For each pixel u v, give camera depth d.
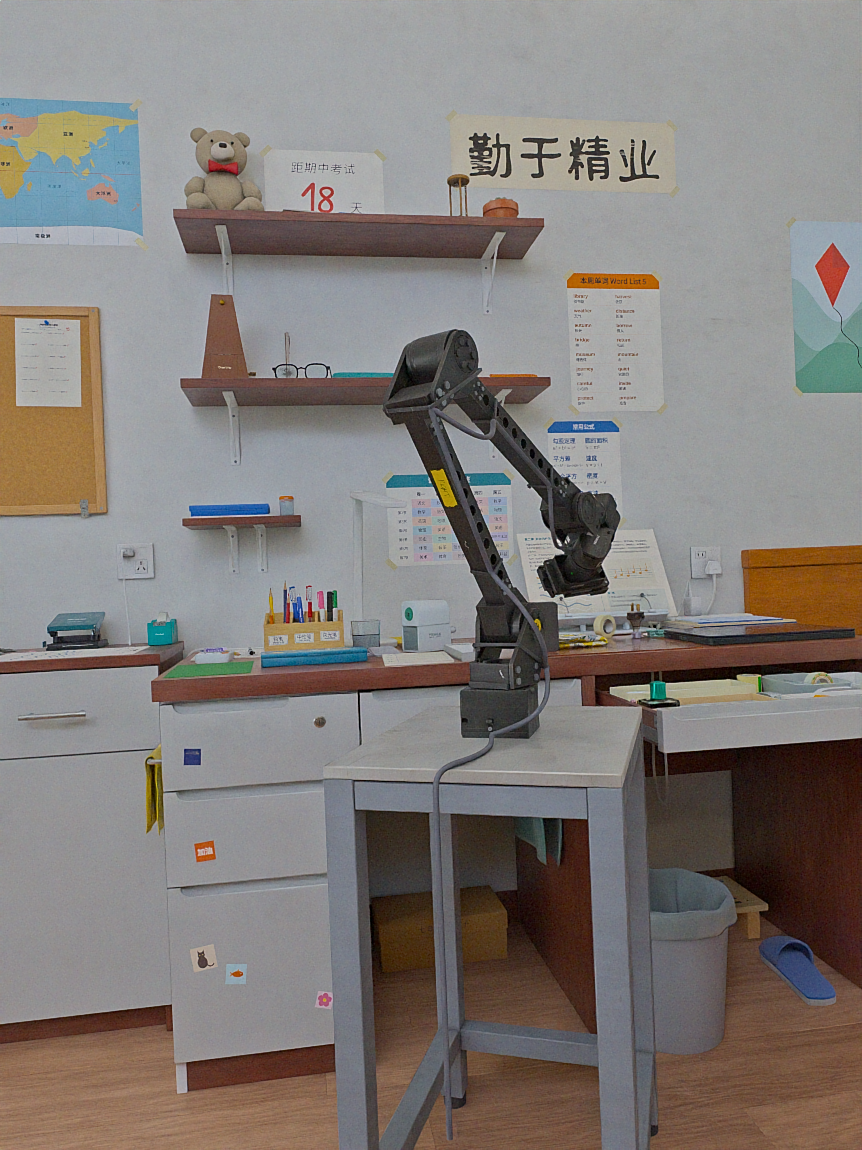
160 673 1.738
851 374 2.377
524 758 1.037
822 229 2.364
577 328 2.252
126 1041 1.707
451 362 1.068
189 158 2.098
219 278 2.109
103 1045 1.695
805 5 2.359
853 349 2.378
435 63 2.196
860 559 2.310
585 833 1.636
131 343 2.076
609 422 2.266
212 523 1.949
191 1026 1.504
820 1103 1.423
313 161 2.145
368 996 1.052
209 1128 1.423
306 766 1.537
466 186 2.085
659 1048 1.592
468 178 2.058
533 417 2.234
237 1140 1.390
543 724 1.260
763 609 2.275
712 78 2.316
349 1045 1.036
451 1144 1.359
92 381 2.044
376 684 1.551
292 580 2.135
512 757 1.046
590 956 1.636
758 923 2.053
